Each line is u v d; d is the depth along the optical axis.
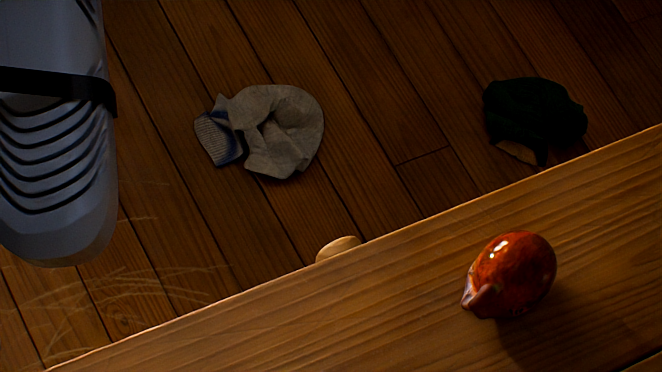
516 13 2.014
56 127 0.307
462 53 1.967
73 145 0.308
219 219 1.791
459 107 1.922
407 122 1.899
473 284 0.930
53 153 0.306
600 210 0.990
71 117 0.307
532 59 1.977
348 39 1.954
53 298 1.709
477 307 0.921
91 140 0.309
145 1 1.943
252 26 1.944
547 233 0.976
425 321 0.931
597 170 1.007
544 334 0.937
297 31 1.950
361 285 0.938
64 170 0.309
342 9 1.978
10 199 0.307
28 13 0.312
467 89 1.938
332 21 1.965
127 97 1.863
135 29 1.917
